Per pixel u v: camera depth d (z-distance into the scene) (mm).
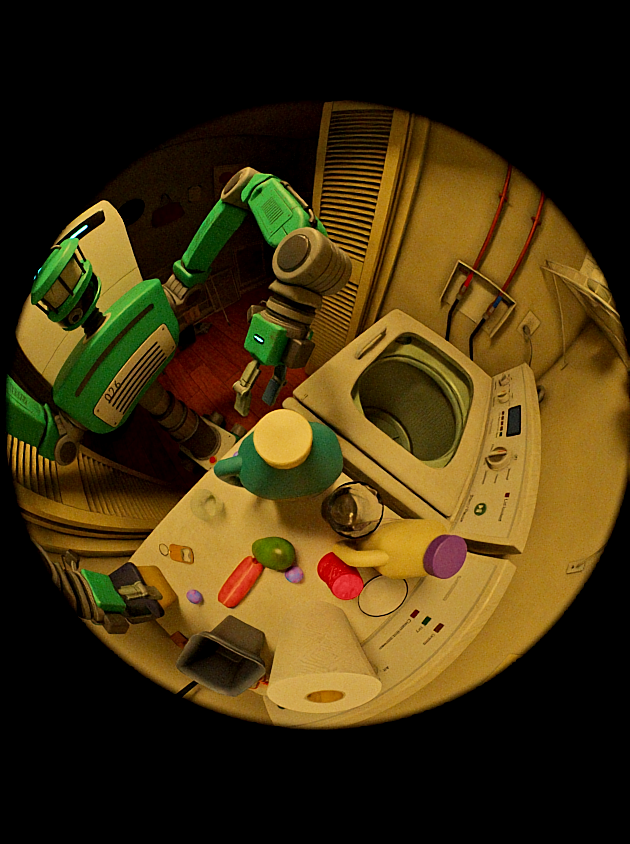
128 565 159
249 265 1994
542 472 289
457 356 621
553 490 211
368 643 196
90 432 1148
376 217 449
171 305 368
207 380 1570
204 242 277
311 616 204
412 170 224
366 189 371
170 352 429
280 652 114
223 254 1604
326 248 146
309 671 69
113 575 127
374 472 407
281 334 201
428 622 172
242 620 222
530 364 440
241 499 358
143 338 318
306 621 188
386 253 617
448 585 222
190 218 933
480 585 166
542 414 391
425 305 725
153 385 454
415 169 213
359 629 229
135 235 610
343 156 247
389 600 247
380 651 161
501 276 373
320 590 280
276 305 192
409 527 191
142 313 281
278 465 142
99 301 212
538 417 317
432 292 655
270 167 872
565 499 151
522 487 241
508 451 327
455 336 720
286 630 172
